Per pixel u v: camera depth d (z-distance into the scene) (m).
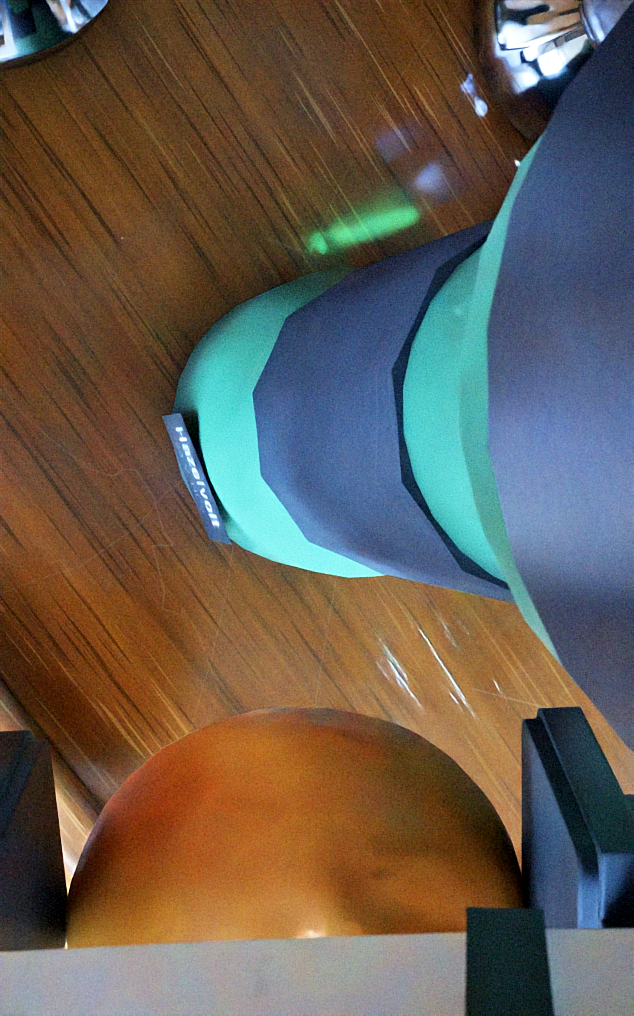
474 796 0.174
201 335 0.265
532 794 0.166
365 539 0.193
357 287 0.195
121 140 0.256
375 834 0.159
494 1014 0.089
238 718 0.177
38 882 0.163
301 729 0.170
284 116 0.266
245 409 0.227
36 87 0.251
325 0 0.266
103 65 0.254
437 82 0.275
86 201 0.255
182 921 0.156
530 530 0.099
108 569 0.263
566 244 0.091
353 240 0.272
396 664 0.284
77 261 0.256
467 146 0.278
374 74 0.271
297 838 0.157
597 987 0.094
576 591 0.096
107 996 0.096
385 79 0.272
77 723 0.264
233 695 0.273
